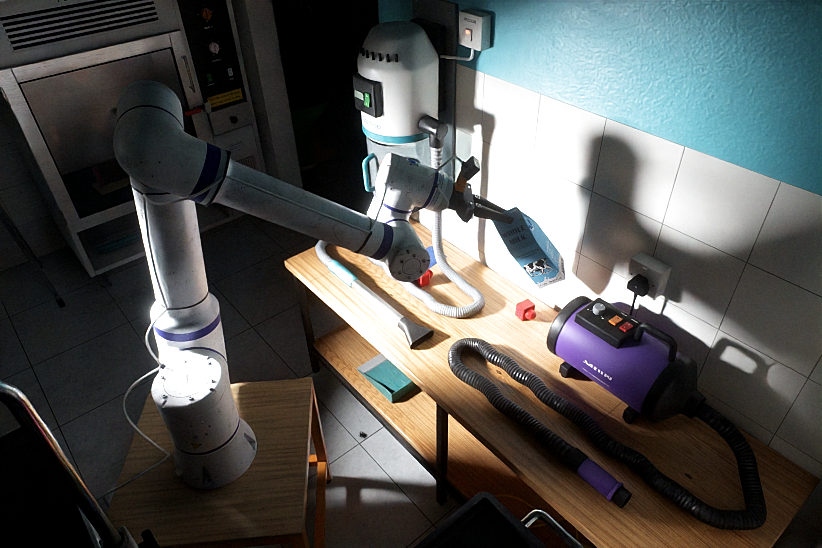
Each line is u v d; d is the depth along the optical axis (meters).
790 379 1.310
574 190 1.558
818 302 1.191
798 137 1.090
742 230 1.248
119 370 2.421
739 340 1.367
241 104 2.776
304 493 1.417
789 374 1.307
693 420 1.487
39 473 1.143
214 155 1.074
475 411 1.525
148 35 2.399
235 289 2.804
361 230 1.252
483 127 1.724
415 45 1.574
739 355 1.384
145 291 2.809
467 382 1.574
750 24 1.072
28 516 1.076
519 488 1.788
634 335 1.446
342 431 2.159
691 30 1.156
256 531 1.345
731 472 1.373
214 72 2.642
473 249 2.019
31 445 1.194
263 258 2.988
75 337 2.578
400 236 1.332
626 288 1.564
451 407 1.537
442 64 1.703
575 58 1.385
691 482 1.355
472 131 1.768
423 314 1.815
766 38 1.062
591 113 1.415
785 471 1.372
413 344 1.714
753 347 1.347
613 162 1.426
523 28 1.463
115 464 2.077
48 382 2.381
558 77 1.445
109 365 2.444
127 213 2.668
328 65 4.978
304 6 3.928
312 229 1.216
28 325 2.646
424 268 1.348
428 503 1.931
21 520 1.071
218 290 2.801
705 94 1.187
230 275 2.888
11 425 2.221
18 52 2.146
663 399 1.353
